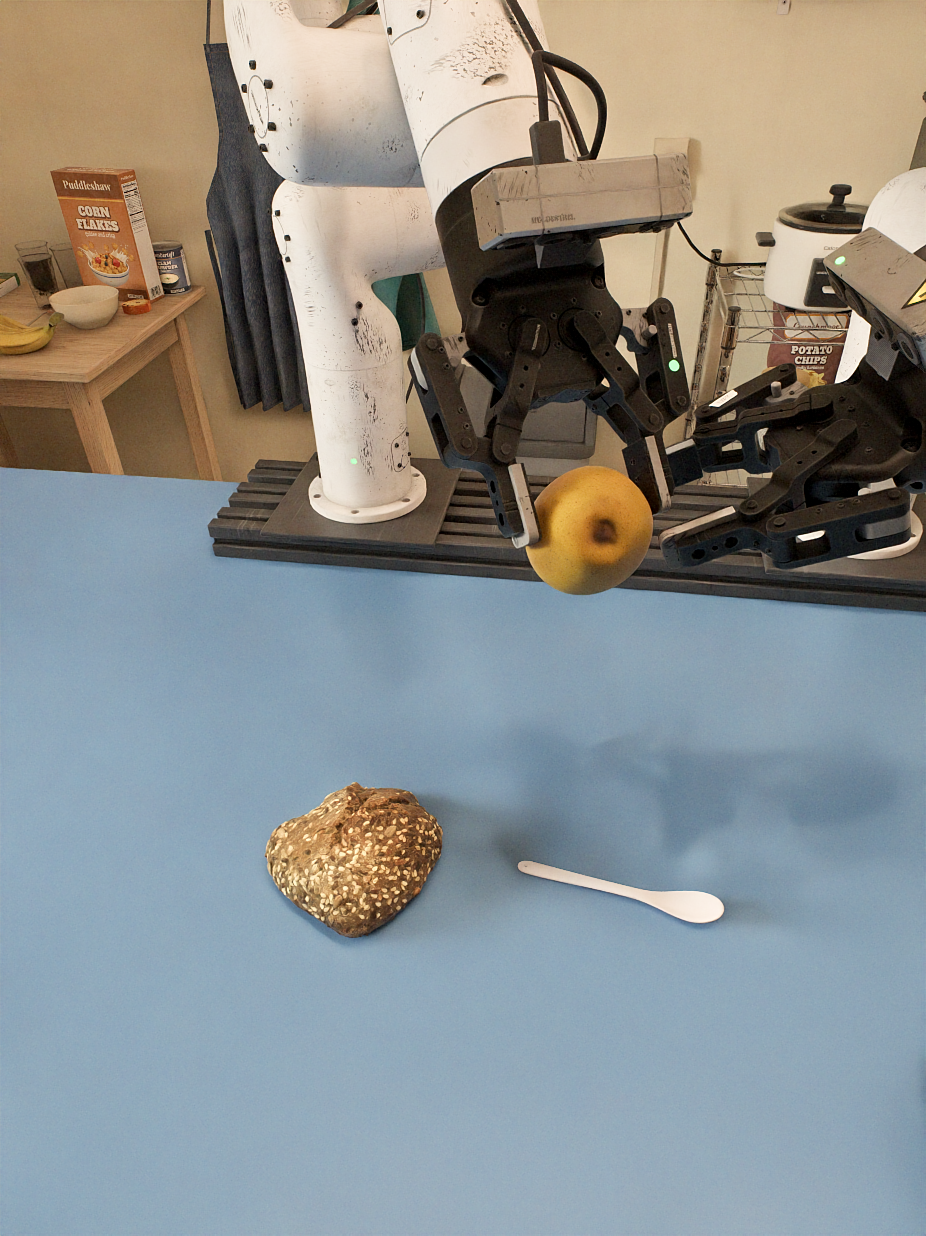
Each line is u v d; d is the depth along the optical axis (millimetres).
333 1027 476
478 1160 420
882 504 354
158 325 1904
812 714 667
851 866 553
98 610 803
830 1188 407
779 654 727
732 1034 467
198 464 2337
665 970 498
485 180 320
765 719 664
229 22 441
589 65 1713
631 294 1978
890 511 353
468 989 492
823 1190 406
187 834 587
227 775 630
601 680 706
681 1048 462
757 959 502
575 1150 423
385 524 830
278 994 492
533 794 609
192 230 2054
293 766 636
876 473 372
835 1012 476
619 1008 481
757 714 669
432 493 878
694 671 712
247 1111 441
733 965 500
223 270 2024
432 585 823
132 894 549
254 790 618
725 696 686
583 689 697
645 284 1959
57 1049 470
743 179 1793
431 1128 433
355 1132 432
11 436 2527
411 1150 425
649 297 1968
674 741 647
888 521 357
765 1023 472
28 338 1716
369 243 690
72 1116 441
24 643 765
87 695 706
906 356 352
